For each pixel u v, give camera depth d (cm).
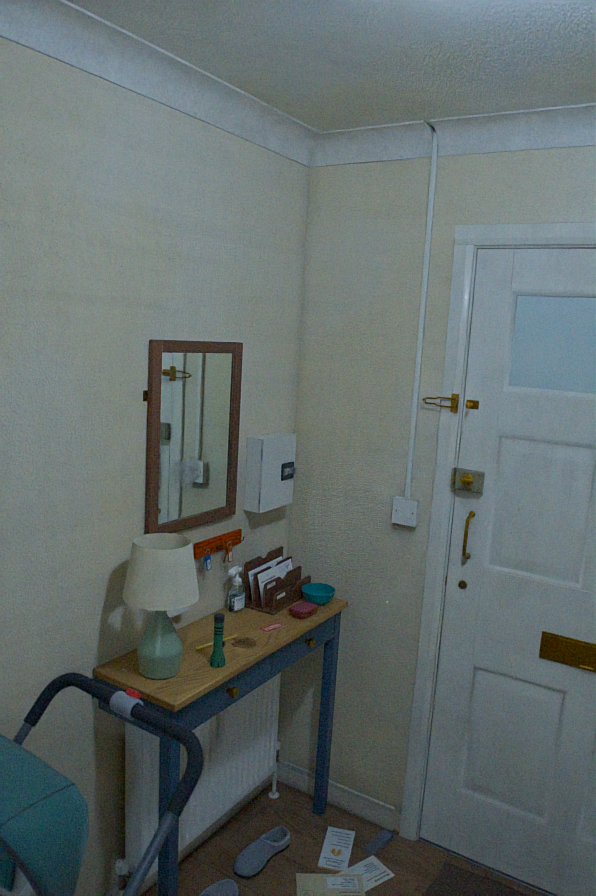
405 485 235.5
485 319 215.0
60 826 111.9
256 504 233.6
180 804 126.9
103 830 198.5
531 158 202.4
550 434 208.2
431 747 240.5
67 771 183.8
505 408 214.7
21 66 145.0
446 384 222.4
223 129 201.3
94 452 177.8
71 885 113.7
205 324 207.4
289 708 272.0
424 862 236.2
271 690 249.1
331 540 253.5
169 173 186.4
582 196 196.1
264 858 229.6
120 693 146.8
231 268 214.1
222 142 202.5
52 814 112.4
